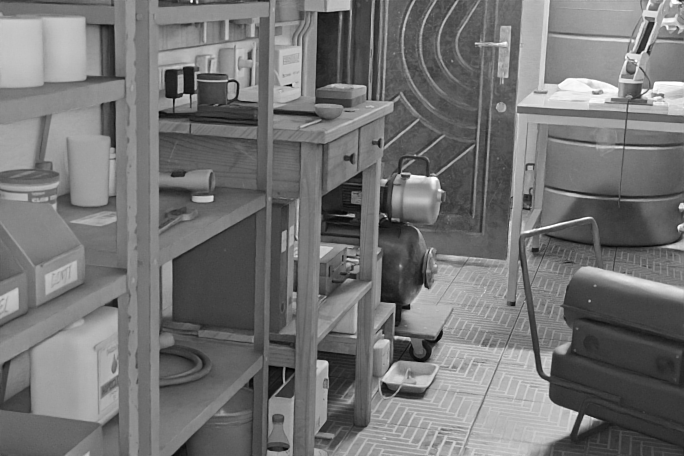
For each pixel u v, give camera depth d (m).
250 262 2.818
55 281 1.732
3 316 1.596
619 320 3.293
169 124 2.719
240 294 2.842
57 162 2.451
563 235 6.017
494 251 5.410
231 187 2.744
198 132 2.703
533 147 7.043
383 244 4.019
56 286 1.737
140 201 1.954
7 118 1.492
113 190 2.460
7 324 1.603
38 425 1.953
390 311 3.842
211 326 2.874
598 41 5.731
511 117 5.260
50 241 1.824
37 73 1.664
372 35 4.310
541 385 3.866
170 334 2.612
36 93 1.579
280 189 2.712
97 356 2.126
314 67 4.273
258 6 2.404
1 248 1.647
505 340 4.335
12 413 1.961
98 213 2.290
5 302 1.598
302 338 2.768
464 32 5.237
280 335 2.833
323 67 4.354
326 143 2.700
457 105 5.314
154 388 2.039
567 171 5.946
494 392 3.786
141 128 1.926
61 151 2.463
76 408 2.125
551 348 4.259
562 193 5.990
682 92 5.094
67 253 1.756
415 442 3.358
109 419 2.206
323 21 4.318
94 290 1.786
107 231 2.142
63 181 2.484
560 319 4.628
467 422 3.522
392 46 5.337
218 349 2.671
